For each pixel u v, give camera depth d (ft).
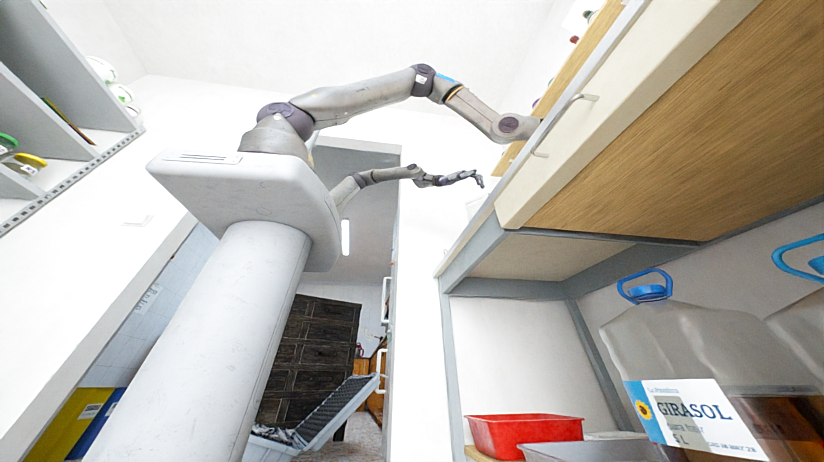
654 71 1.013
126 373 7.032
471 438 2.629
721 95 1.121
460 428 2.507
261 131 1.690
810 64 1.015
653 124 1.244
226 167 1.448
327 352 7.076
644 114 1.197
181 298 8.784
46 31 3.478
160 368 1.201
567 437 2.085
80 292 2.965
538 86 5.528
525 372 3.136
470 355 3.169
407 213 4.634
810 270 1.841
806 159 1.447
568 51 4.724
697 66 1.018
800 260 1.889
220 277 1.519
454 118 7.529
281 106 1.830
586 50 3.345
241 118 5.827
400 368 2.954
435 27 5.704
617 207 1.825
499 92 6.981
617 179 1.575
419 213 4.682
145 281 3.355
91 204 3.755
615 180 1.583
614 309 3.219
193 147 4.925
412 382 2.880
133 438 1.030
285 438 3.691
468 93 2.322
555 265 3.397
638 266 2.831
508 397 2.928
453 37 5.870
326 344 7.263
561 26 5.026
